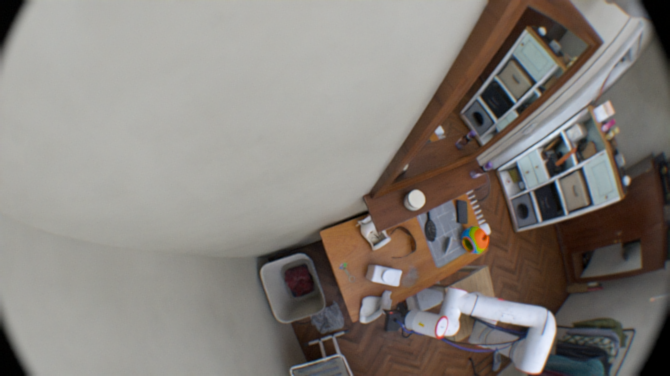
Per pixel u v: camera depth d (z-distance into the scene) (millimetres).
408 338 1621
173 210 297
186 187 254
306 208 600
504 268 1825
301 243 1552
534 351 370
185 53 103
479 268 1070
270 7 100
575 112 953
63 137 81
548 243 1911
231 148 222
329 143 297
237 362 614
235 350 651
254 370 692
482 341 700
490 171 2170
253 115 189
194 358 417
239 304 889
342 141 305
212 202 331
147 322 327
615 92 795
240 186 318
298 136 253
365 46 156
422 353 1568
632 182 660
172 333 392
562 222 1804
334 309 1630
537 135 1445
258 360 777
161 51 91
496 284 1772
